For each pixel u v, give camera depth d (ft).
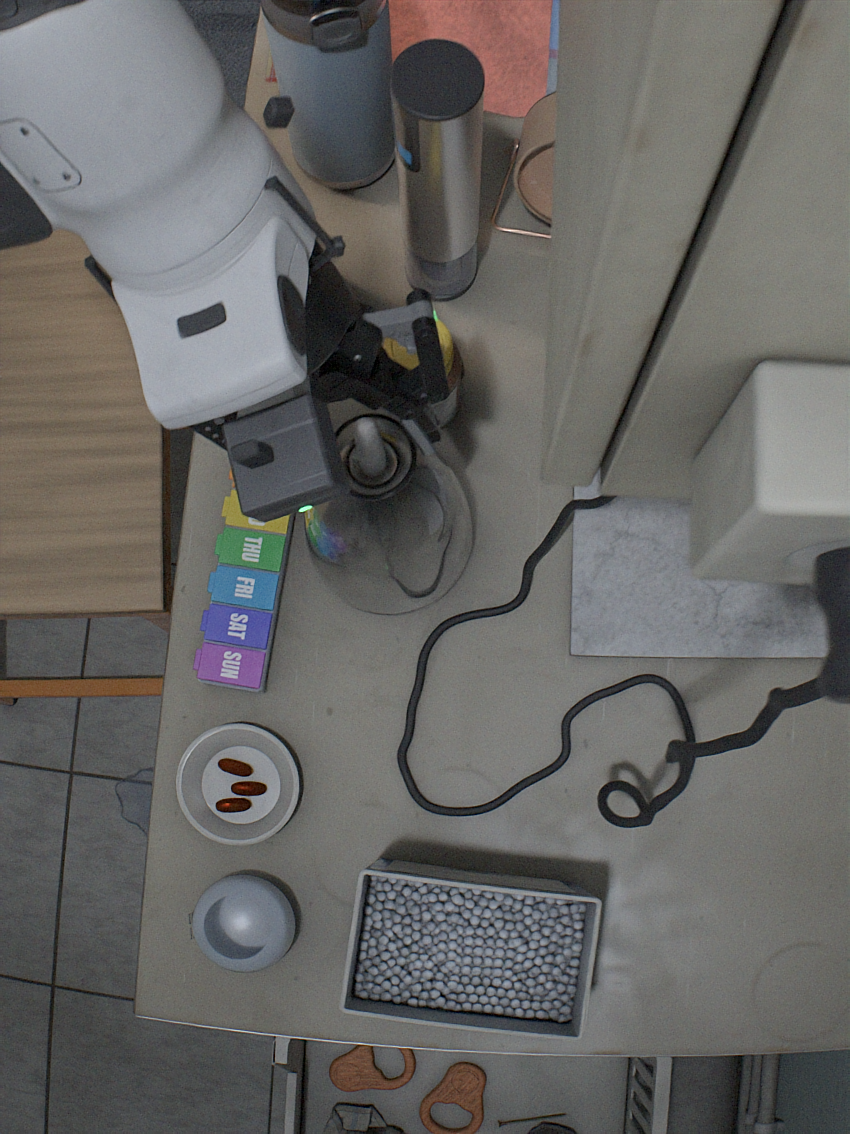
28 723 5.333
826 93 0.571
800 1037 2.379
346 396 2.078
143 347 1.662
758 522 0.871
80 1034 4.766
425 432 2.205
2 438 3.134
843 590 0.917
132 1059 4.731
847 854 2.547
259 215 1.673
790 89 0.571
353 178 3.095
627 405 1.076
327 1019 2.401
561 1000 2.124
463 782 2.616
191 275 1.655
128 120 1.470
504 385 2.978
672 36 0.549
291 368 1.615
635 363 0.929
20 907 4.993
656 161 0.652
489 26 3.333
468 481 2.886
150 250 1.620
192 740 2.641
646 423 1.045
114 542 3.035
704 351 0.885
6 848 5.098
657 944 2.473
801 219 0.690
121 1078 4.691
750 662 2.723
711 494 1.013
